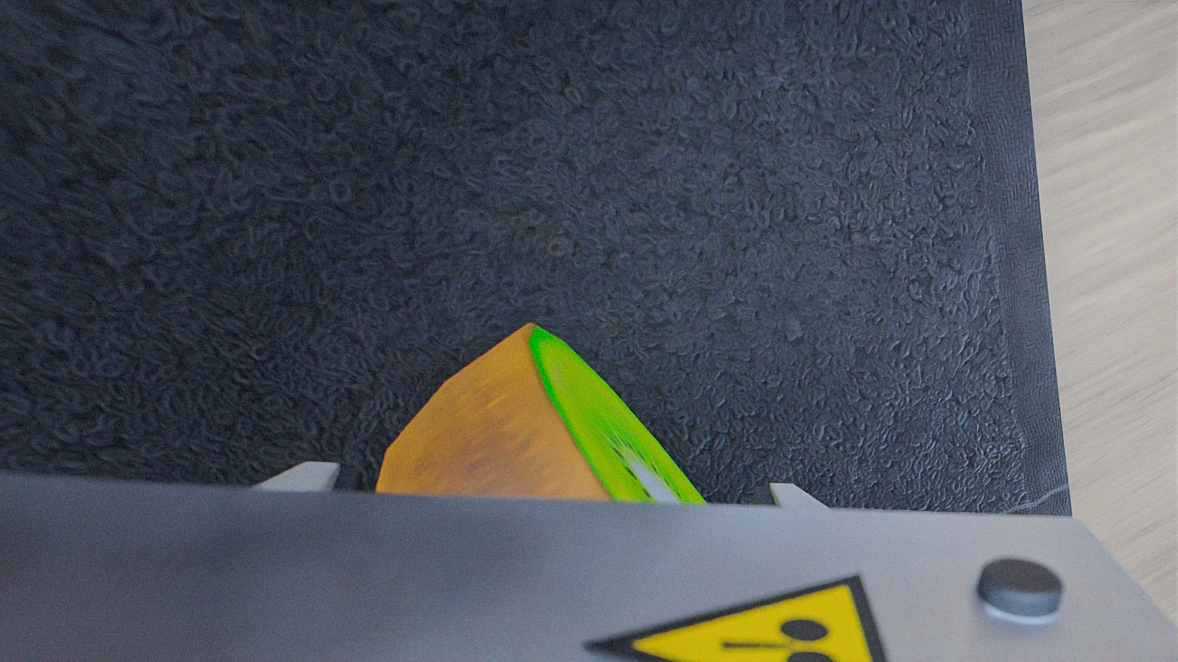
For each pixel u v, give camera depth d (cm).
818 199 13.9
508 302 12.6
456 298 12.2
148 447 11.5
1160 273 18.2
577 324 13.1
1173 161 17.1
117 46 10.0
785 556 6.6
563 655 5.2
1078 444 19.3
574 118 11.9
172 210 10.6
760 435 15.3
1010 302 16.4
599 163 12.3
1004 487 18.4
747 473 15.5
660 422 14.4
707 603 5.9
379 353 12.1
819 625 5.9
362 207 11.3
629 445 12.1
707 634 5.6
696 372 14.3
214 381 11.4
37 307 10.6
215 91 10.4
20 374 10.8
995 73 14.3
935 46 13.7
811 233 14.1
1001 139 14.9
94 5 9.9
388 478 10.3
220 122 10.5
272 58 10.4
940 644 6.1
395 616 5.2
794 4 12.5
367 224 11.4
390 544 5.7
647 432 14.0
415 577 5.5
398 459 10.3
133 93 10.2
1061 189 16.2
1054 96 15.4
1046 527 7.9
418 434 10.2
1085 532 7.9
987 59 14.2
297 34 10.4
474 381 10.3
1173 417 20.3
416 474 9.9
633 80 12.0
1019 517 7.9
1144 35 15.6
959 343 16.3
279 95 10.6
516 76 11.4
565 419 9.8
